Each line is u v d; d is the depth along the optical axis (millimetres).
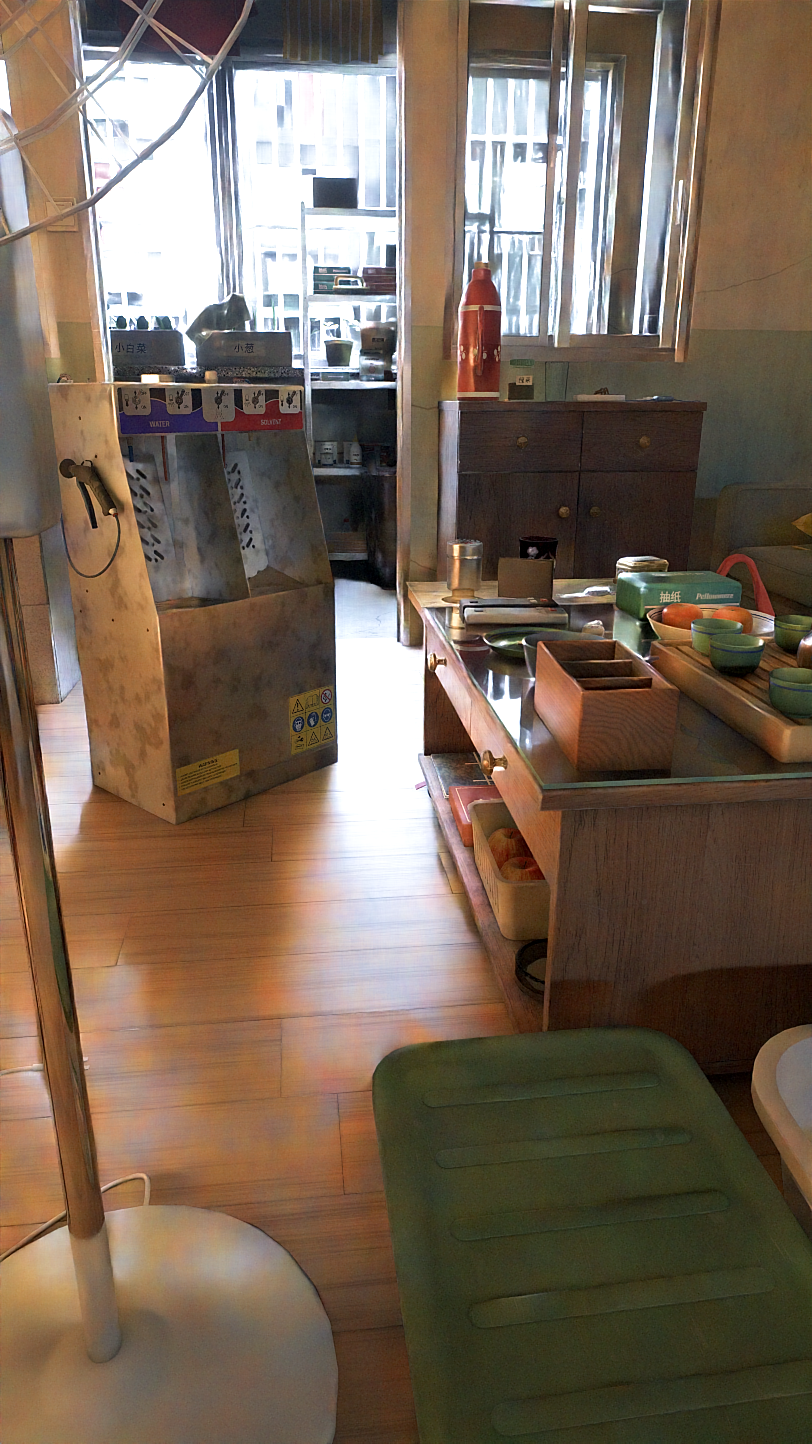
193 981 1333
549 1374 554
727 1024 1032
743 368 2981
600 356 2940
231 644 1821
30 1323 797
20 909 603
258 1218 948
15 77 2547
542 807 892
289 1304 830
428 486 2987
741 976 1013
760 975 1015
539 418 2596
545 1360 562
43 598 2439
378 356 4152
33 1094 1116
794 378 3011
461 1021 1249
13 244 470
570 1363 561
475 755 1918
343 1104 1102
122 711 1853
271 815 1866
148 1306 804
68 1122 657
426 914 1509
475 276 2496
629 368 2939
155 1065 1165
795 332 2963
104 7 3510
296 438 1965
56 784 2013
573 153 2771
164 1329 782
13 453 488
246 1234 903
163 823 1830
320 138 4390
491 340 2519
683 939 987
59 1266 859
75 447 1729
